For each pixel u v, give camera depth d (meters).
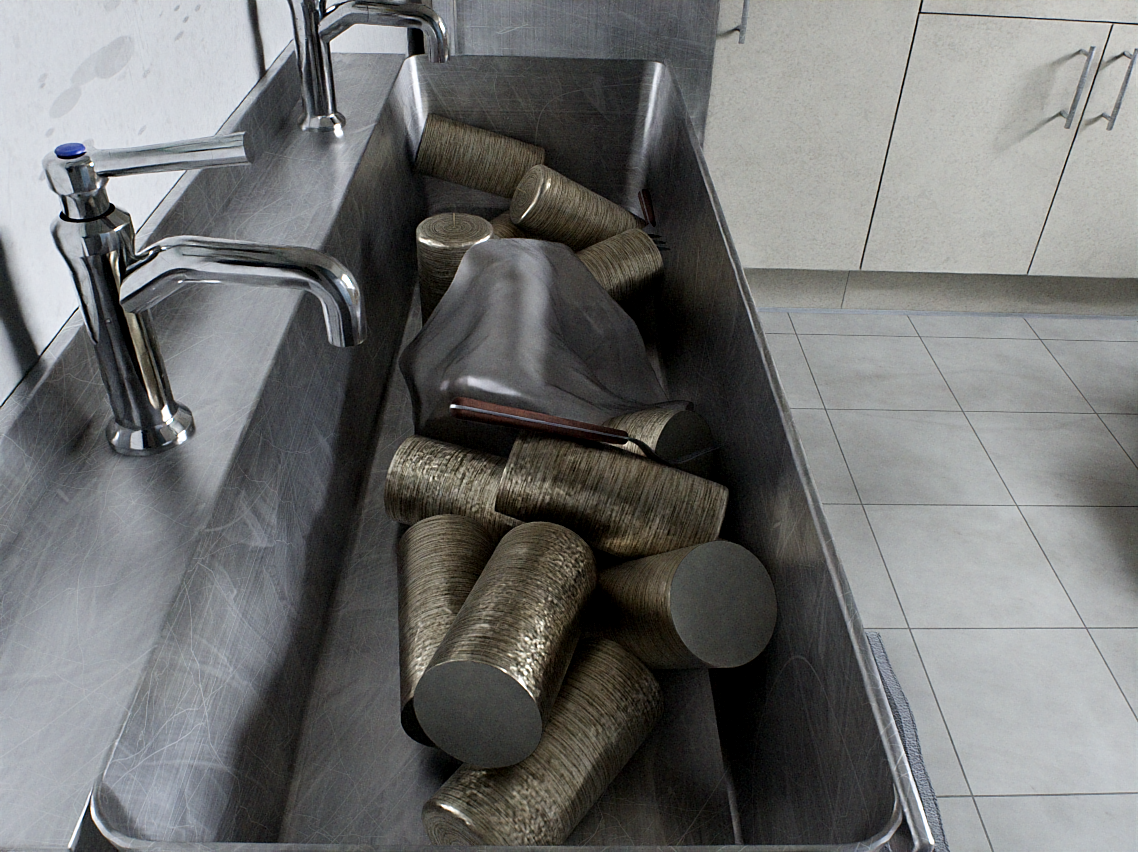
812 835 0.447
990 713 1.387
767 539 0.564
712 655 0.511
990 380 2.101
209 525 0.480
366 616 0.672
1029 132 1.977
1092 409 2.023
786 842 0.480
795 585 0.508
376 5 0.858
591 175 1.212
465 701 0.481
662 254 1.021
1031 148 1.999
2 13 0.460
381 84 1.037
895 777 0.371
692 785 0.573
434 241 0.825
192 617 0.452
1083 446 1.916
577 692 0.542
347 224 0.799
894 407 2.006
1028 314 2.325
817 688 0.461
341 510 0.723
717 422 0.712
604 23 1.797
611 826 0.550
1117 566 1.641
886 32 1.851
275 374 0.595
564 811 0.503
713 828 0.550
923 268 2.173
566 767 0.511
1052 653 1.481
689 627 0.509
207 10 0.747
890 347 2.198
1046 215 2.094
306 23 0.859
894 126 1.968
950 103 1.939
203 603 0.466
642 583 0.545
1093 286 2.280
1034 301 2.304
